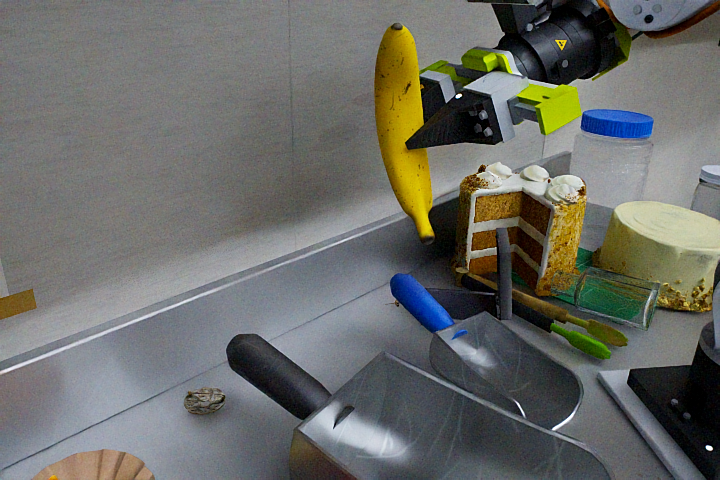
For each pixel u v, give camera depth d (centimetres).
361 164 71.6
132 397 54.1
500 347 61.2
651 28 42.5
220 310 59.0
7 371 44.8
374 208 75.9
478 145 90.0
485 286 74.5
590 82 114.0
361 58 66.4
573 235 74.5
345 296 73.1
